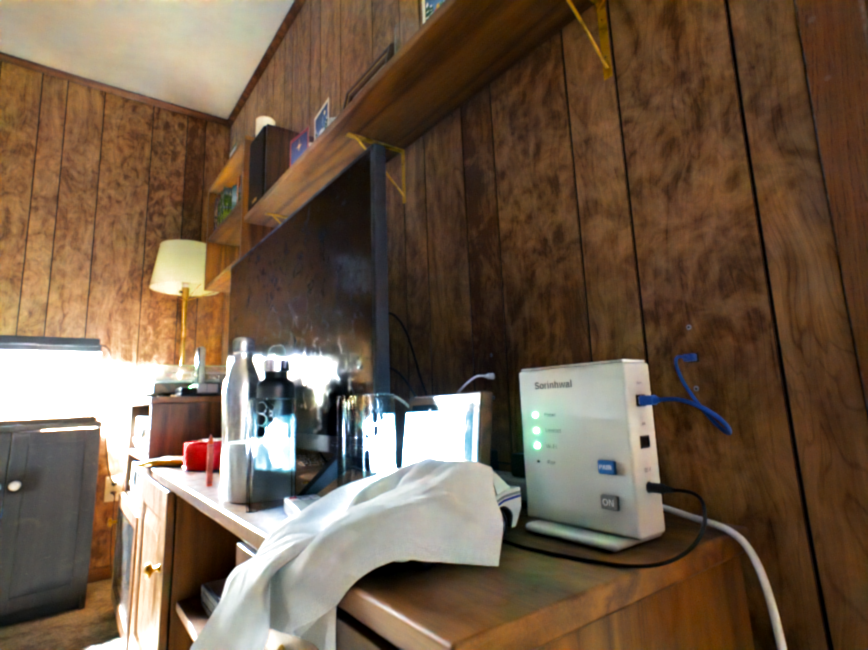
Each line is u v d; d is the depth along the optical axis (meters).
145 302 2.561
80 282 2.410
